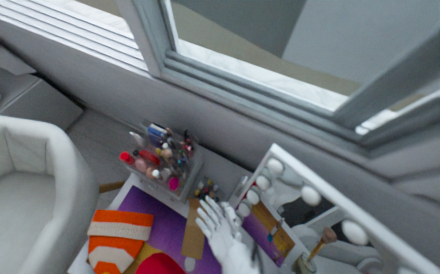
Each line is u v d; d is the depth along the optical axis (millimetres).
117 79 944
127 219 872
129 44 874
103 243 853
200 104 732
